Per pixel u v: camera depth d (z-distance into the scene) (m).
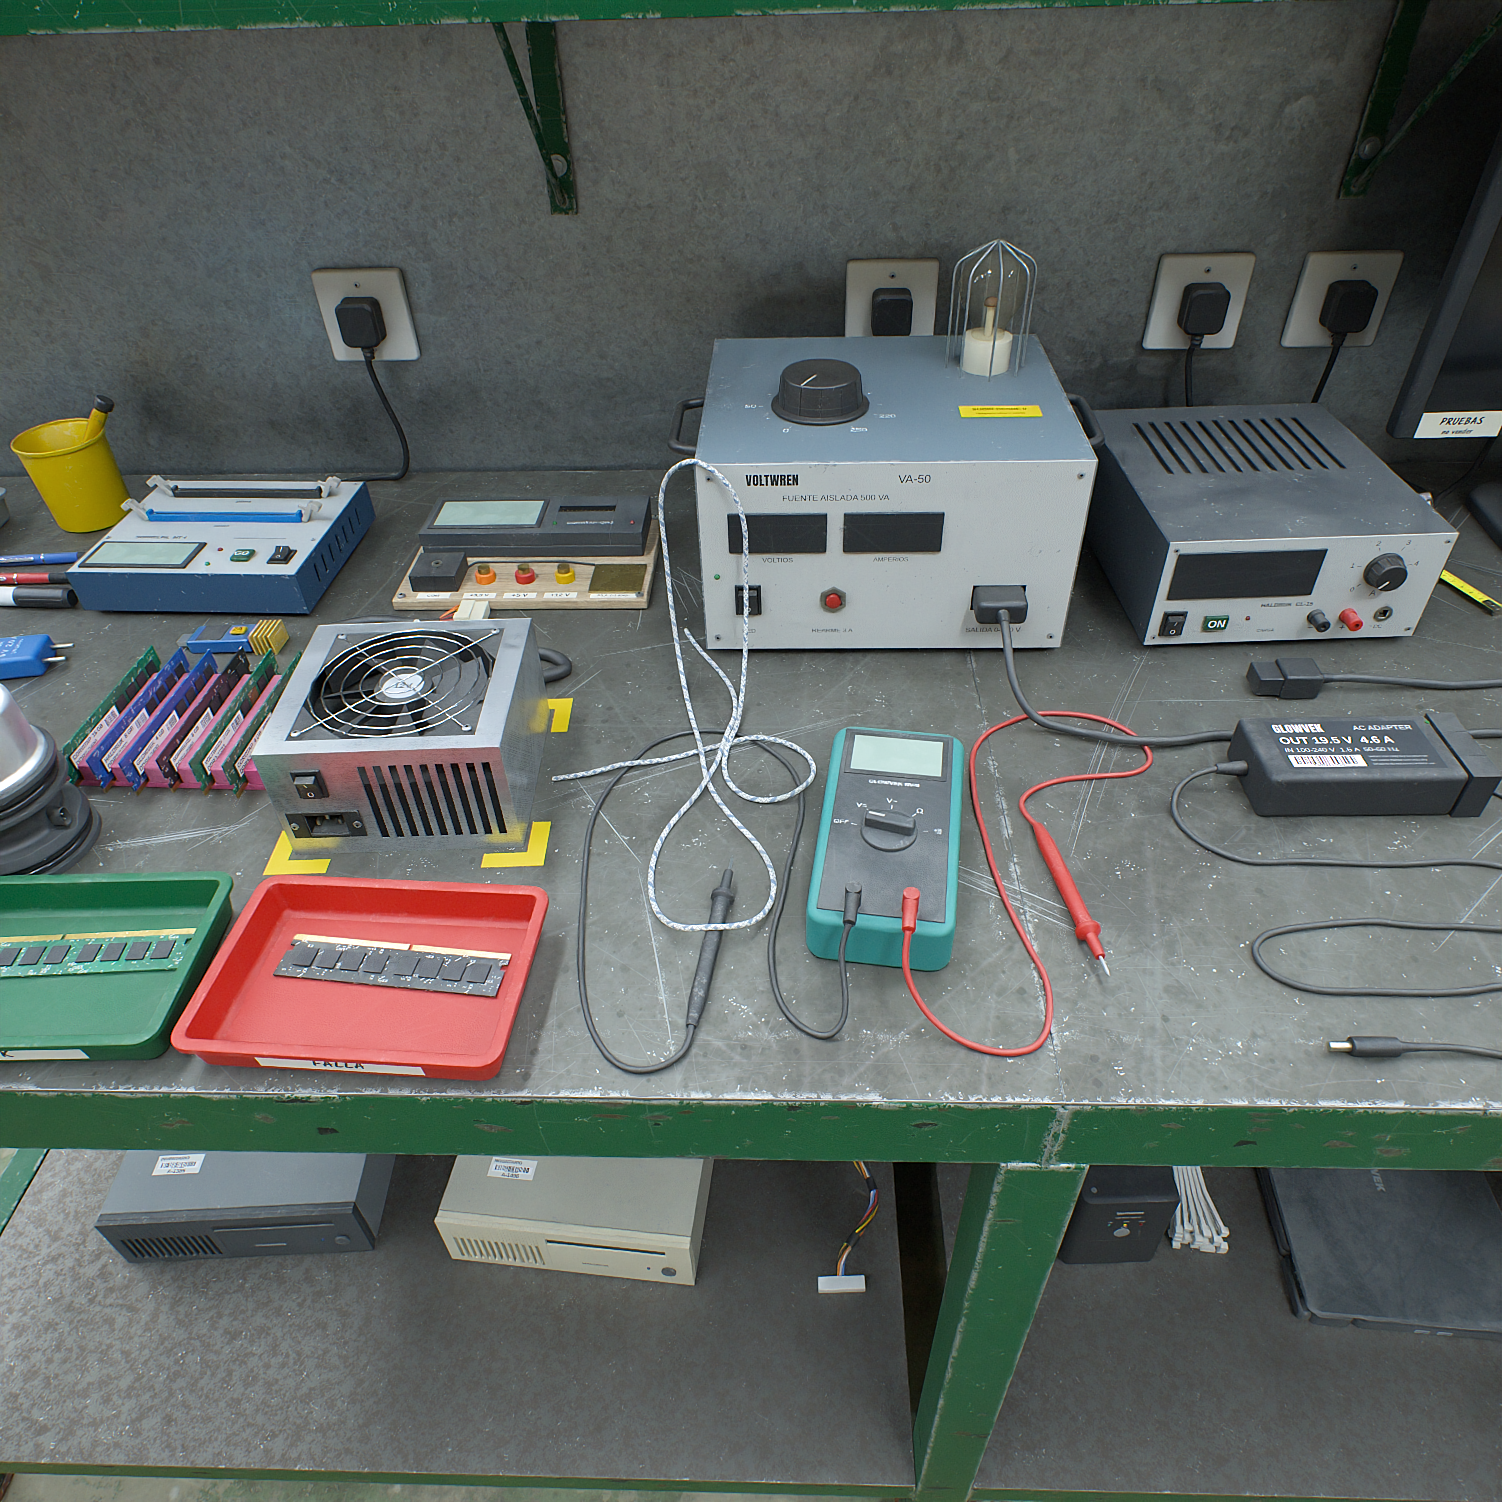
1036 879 0.654
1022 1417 1.027
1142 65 0.861
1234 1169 1.212
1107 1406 1.033
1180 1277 1.123
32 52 0.878
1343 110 0.878
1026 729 0.765
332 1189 1.125
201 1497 1.184
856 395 0.783
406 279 0.988
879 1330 1.091
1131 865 0.661
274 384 1.059
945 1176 1.214
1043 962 0.606
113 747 0.734
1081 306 0.987
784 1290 1.123
